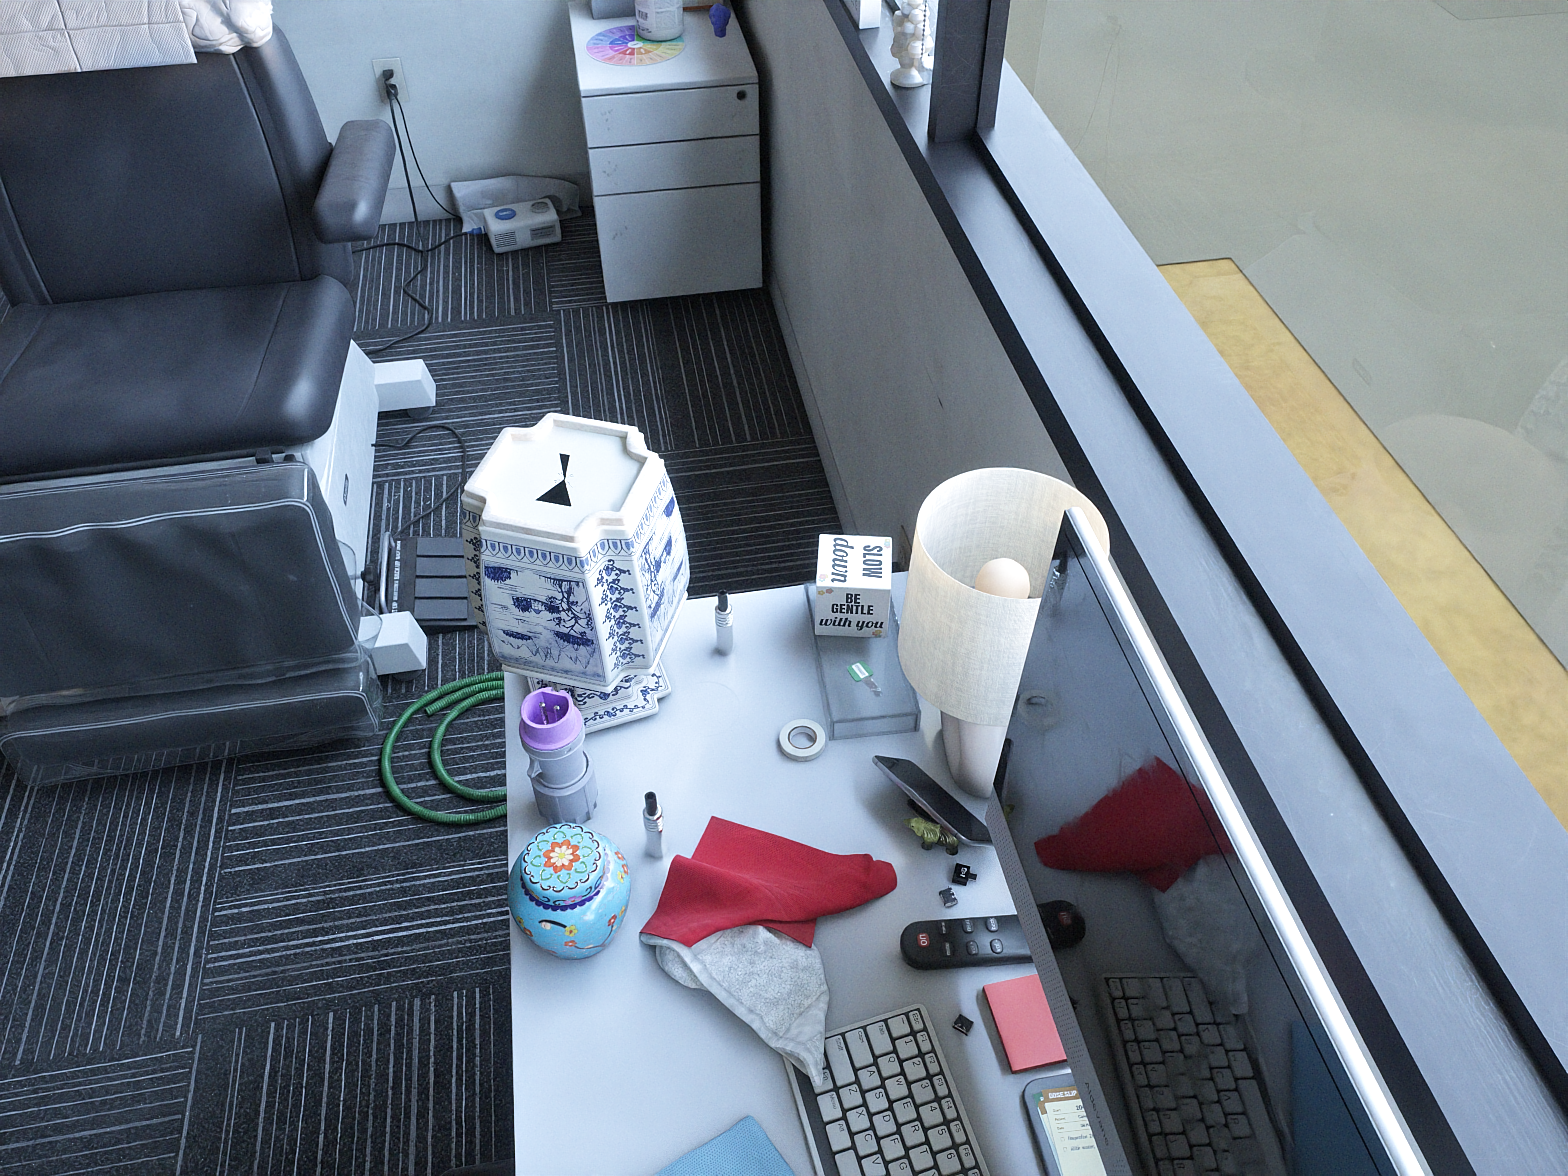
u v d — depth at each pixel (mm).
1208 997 680
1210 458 1113
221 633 1945
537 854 1034
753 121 2791
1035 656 902
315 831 2045
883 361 1990
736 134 2806
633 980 1070
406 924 1926
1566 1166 701
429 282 3221
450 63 3158
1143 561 1046
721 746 1247
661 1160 965
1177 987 719
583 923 1025
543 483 1095
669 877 1108
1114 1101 840
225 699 2018
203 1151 1686
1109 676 770
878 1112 981
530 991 1063
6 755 2154
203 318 2119
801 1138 977
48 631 1888
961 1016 1039
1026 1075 1012
